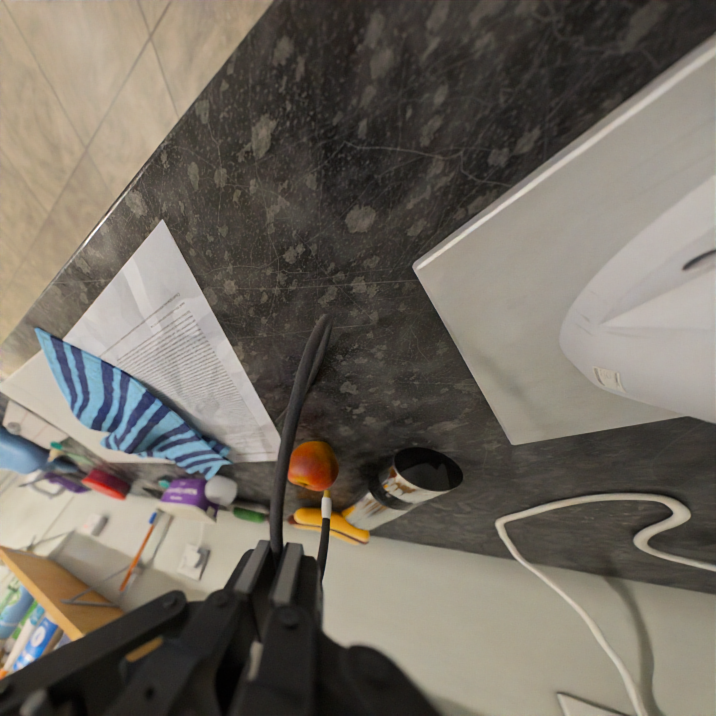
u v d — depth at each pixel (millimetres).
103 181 742
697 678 245
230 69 88
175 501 499
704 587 263
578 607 265
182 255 147
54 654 63
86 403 346
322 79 84
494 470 215
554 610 313
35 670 59
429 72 77
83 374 293
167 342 210
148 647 461
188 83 540
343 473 303
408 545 432
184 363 226
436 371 157
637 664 264
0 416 597
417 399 179
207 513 461
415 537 403
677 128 68
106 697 60
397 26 73
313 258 127
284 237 124
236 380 223
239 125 98
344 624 403
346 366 175
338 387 193
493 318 117
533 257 96
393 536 432
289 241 124
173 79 542
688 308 76
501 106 78
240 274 145
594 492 200
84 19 514
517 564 354
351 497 316
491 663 310
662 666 257
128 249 154
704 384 76
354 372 177
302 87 86
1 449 708
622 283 86
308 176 103
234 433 305
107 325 216
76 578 789
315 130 93
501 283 105
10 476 2134
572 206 84
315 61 81
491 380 141
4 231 990
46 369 318
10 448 683
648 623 277
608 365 96
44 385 361
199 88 541
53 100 629
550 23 66
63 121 657
